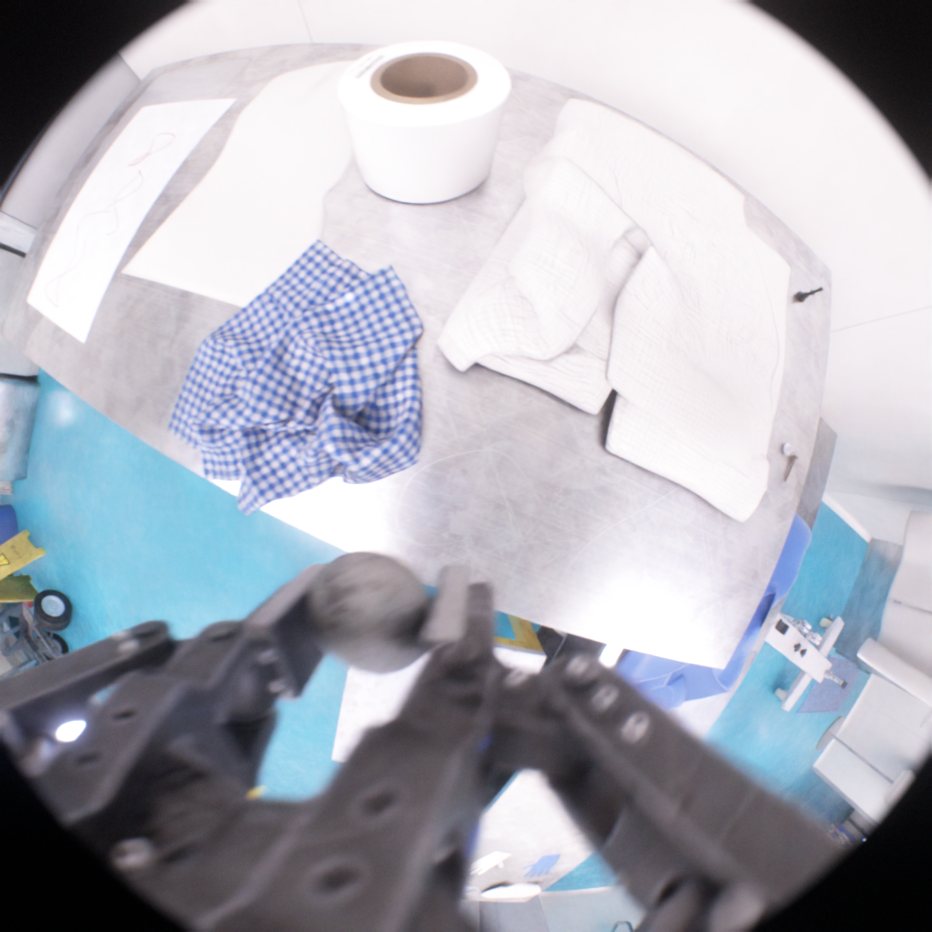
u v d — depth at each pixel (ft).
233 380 0.956
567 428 1.057
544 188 0.769
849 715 4.856
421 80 0.690
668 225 1.012
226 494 3.721
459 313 0.897
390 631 0.227
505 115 0.968
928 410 1.242
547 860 2.703
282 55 0.864
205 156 0.904
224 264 0.952
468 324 0.880
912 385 1.245
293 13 0.692
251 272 0.962
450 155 0.759
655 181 0.997
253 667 0.180
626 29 0.604
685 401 0.941
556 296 0.794
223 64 0.833
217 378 0.979
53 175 0.797
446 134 0.669
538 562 1.080
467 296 0.967
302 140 0.927
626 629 1.115
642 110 0.999
